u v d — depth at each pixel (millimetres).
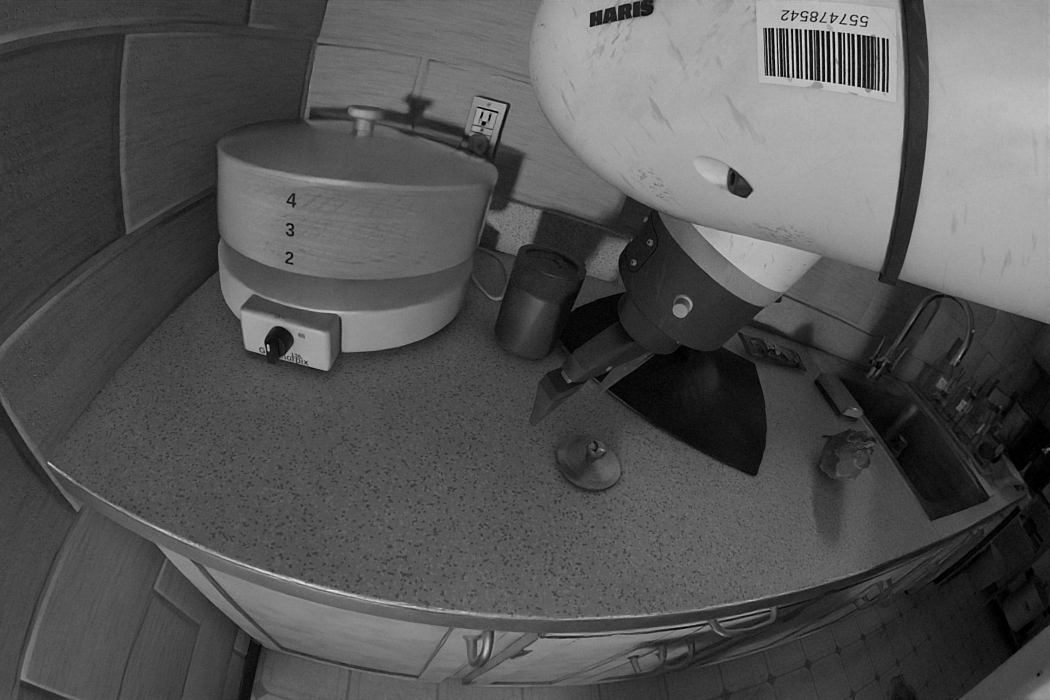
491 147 601
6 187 94
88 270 210
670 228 218
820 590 326
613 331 284
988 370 1129
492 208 687
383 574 235
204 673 381
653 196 104
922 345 973
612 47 76
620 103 83
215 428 269
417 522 278
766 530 362
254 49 353
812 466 482
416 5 490
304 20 431
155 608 298
